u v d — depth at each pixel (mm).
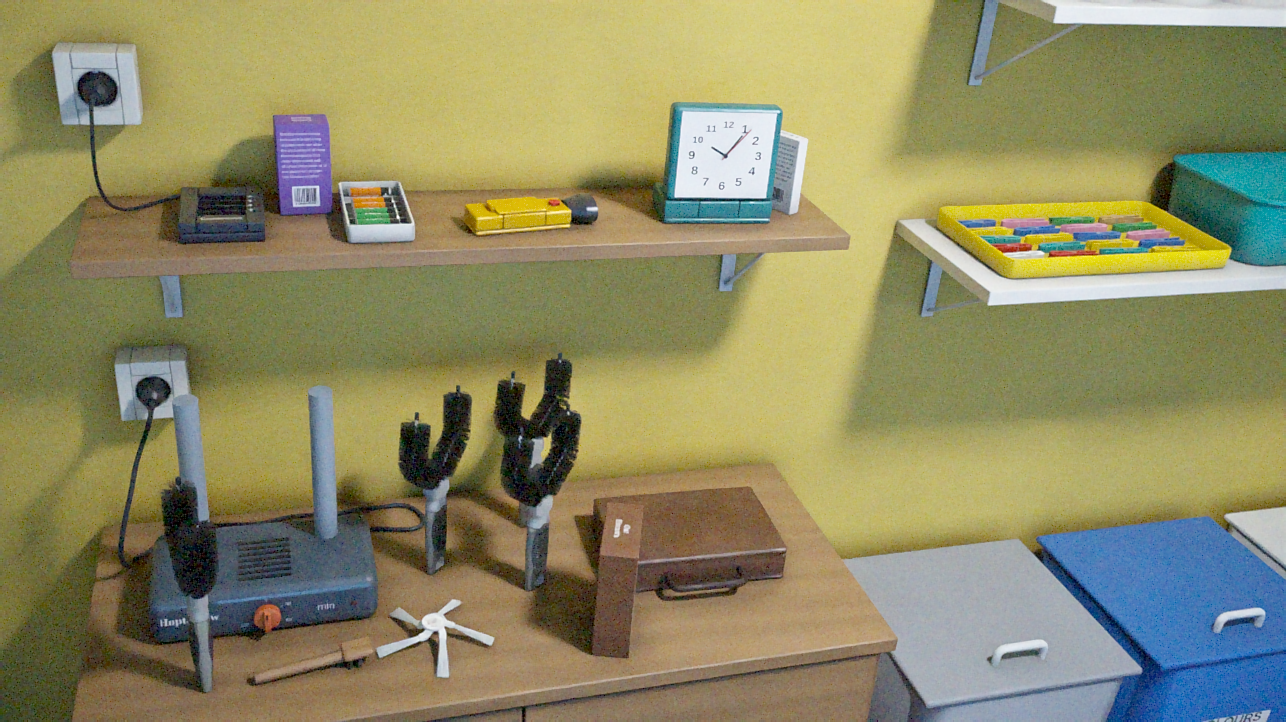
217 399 1595
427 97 1495
